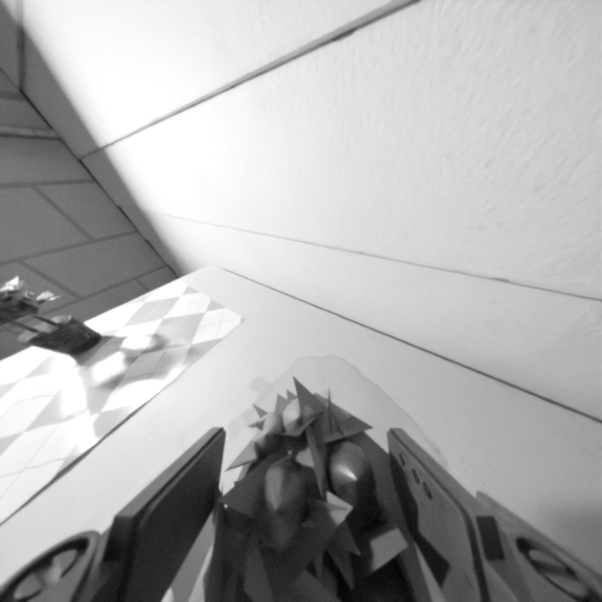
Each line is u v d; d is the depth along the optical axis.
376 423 0.145
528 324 0.142
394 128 0.112
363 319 0.256
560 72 0.073
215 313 0.268
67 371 0.197
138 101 0.223
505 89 0.083
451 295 0.162
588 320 0.120
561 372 0.150
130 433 0.148
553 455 0.124
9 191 0.471
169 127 0.229
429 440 0.134
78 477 0.127
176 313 0.269
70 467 0.132
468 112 0.092
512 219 0.107
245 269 0.377
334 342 0.214
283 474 0.055
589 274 0.103
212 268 0.401
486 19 0.075
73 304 0.643
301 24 0.102
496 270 0.127
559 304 0.124
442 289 0.164
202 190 0.275
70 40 0.224
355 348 0.205
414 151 0.113
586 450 0.125
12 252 0.505
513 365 0.170
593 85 0.071
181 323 0.255
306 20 0.100
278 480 0.053
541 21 0.070
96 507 0.115
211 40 0.134
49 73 0.308
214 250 0.408
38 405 0.168
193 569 0.095
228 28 0.123
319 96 0.123
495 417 0.144
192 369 0.194
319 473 0.059
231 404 0.162
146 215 0.538
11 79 0.418
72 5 0.188
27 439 0.147
